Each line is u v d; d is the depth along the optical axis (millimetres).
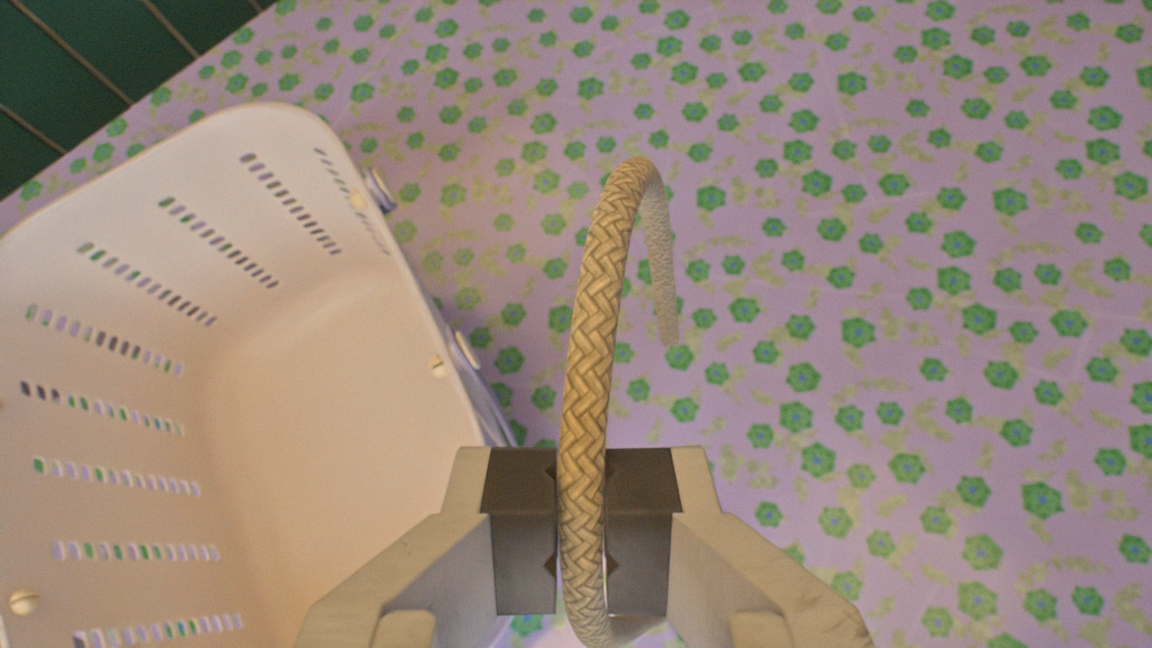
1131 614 429
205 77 715
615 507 94
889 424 490
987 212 531
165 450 498
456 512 93
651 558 96
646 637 470
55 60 872
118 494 438
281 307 578
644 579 98
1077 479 459
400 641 73
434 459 534
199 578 459
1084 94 550
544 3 674
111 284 474
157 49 941
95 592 383
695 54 624
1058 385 481
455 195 616
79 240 439
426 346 566
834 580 463
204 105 702
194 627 523
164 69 965
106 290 473
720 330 534
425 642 73
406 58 679
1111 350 483
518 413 538
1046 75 561
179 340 537
